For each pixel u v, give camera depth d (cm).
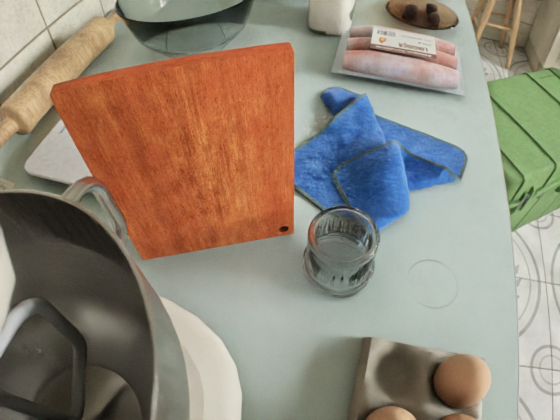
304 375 30.8
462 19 67.2
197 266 37.0
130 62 59.1
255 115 26.1
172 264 37.2
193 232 35.4
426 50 51.7
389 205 39.0
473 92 52.8
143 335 25.0
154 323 14.1
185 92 23.5
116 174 27.7
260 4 69.9
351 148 44.9
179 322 30.3
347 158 44.1
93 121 23.5
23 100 46.6
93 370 26.5
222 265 37.1
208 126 26.0
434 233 38.6
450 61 52.2
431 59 52.2
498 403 28.3
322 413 28.9
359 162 42.8
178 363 16.3
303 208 40.9
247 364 31.4
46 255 22.9
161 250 36.7
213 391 27.0
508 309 33.3
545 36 171.6
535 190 93.8
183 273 36.6
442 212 40.2
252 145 28.3
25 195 18.4
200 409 26.0
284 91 25.0
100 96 22.2
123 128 24.6
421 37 54.0
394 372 30.3
